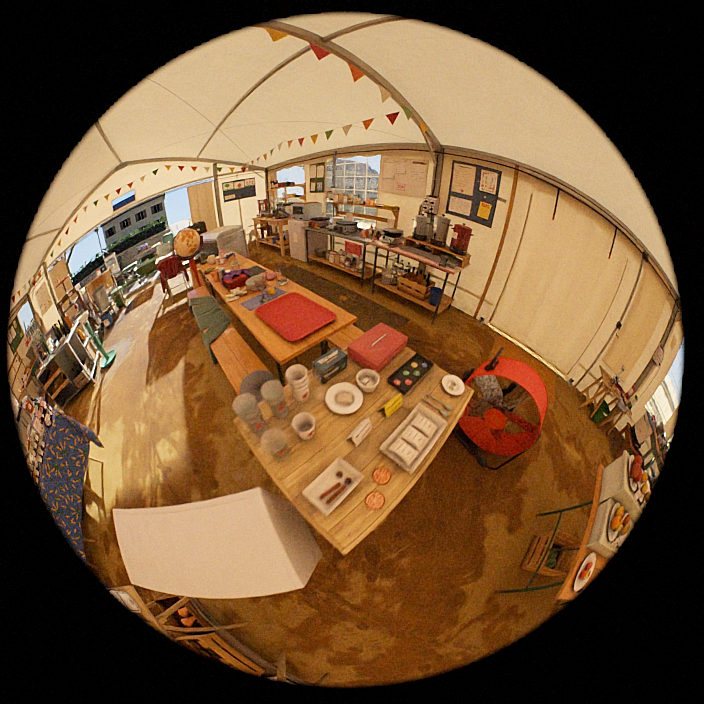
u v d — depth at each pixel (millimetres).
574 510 605
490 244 1991
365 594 601
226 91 648
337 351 859
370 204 2664
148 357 1871
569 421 1323
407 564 745
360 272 2986
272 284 1455
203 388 1644
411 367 906
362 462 604
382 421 716
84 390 1269
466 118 842
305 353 2030
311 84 799
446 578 617
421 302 2460
